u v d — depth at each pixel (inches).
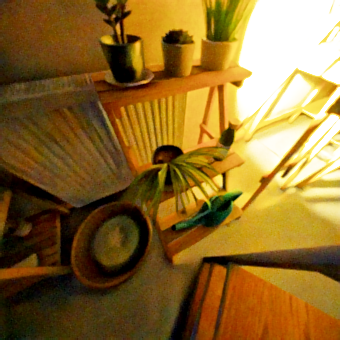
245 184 42.63
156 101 20.34
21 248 26.89
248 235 33.86
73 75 16.40
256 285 13.88
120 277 26.20
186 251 31.43
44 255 26.32
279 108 51.58
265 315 12.62
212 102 23.37
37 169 19.32
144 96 11.93
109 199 38.39
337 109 13.93
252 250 31.94
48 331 23.70
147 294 26.89
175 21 18.21
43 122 15.50
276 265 9.20
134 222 32.27
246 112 42.91
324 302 26.95
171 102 21.70
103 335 23.61
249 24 23.07
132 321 24.69
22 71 15.21
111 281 25.07
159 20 17.39
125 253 28.50
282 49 30.61
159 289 27.38
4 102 12.88
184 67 13.34
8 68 14.60
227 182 28.10
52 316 24.77
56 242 27.71
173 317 25.14
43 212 31.15
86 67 17.46
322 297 27.38
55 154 19.12
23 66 14.98
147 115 21.19
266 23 24.35
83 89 14.95
